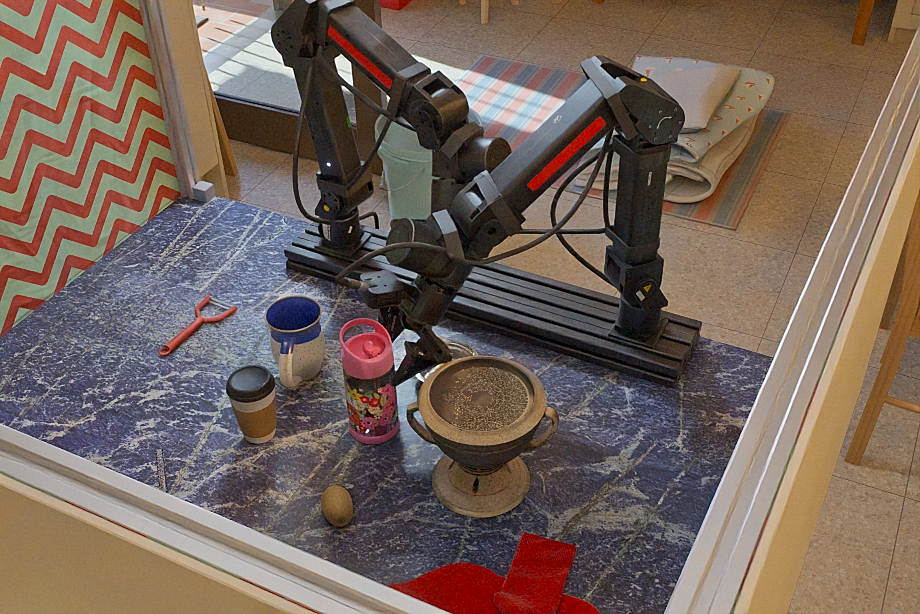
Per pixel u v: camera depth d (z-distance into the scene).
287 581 0.551
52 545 0.624
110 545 0.588
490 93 3.811
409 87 1.488
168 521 0.592
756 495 0.588
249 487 1.449
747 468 0.605
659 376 1.576
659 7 4.344
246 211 1.962
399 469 1.468
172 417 1.556
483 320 1.682
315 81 1.581
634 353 1.579
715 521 0.575
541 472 1.458
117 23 1.743
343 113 1.657
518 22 4.268
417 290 1.404
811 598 2.163
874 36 4.093
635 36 4.147
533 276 1.727
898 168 0.839
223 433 1.528
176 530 0.587
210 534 0.581
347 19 1.512
